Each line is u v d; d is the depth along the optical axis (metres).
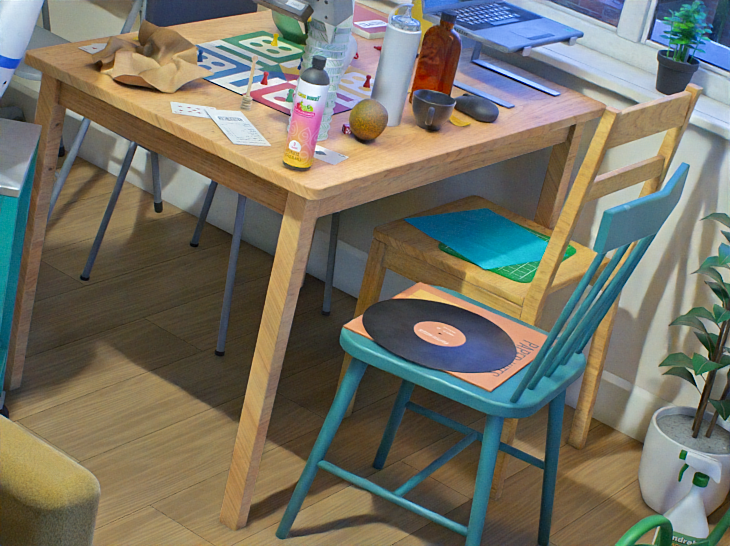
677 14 4.003
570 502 3.914
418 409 3.762
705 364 3.765
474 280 3.765
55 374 3.944
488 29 3.866
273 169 3.240
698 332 4.115
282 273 3.317
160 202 4.865
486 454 3.300
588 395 4.101
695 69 4.023
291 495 3.697
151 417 3.865
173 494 3.602
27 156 3.254
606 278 3.190
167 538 3.451
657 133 4.070
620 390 4.254
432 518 3.377
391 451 3.956
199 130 3.342
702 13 4.005
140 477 3.633
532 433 4.174
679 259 4.104
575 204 3.588
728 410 3.795
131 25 4.485
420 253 3.824
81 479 2.452
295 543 3.534
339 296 4.640
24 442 2.499
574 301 3.138
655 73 4.184
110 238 4.664
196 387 4.032
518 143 3.866
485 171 4.361
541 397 3.313
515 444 4.107
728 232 3.875
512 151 3.858
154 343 4.182
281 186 3.233
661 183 3.897
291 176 3.227
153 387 3.989
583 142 4.187
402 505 3.402
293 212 3.272
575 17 4.292
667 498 3.903
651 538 3.842
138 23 4.911
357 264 4.629
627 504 3.958
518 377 3.366
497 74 4.084
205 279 4.560
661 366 3.843
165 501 3.571
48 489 2.413
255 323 4.392
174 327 4.279
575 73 4.115
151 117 3.381
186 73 3.512
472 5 4.025
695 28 4.029
